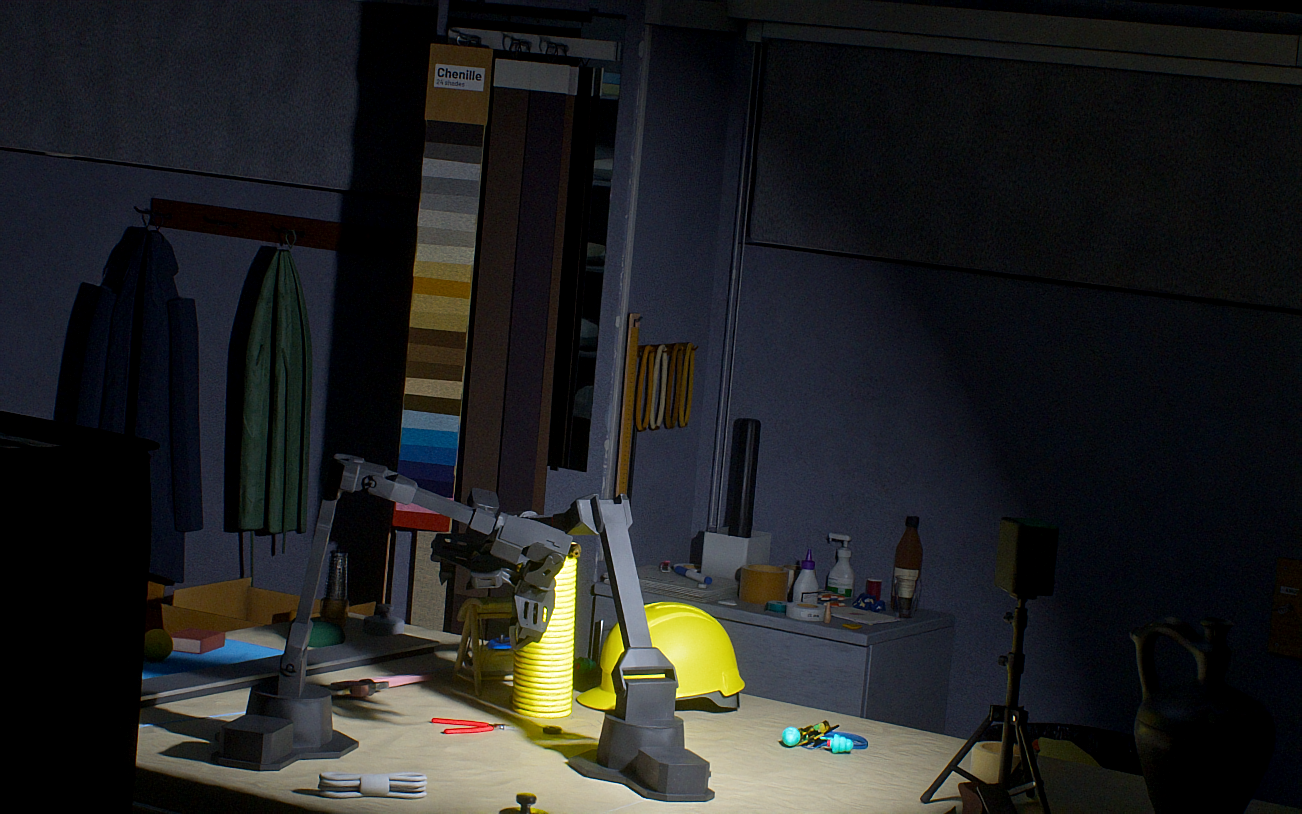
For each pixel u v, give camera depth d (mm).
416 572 7546
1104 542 7139
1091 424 7141
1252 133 6858
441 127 7373
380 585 8143
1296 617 6906
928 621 7199
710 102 7491
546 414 7338
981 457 7281
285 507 8180
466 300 7412
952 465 7318
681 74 7367
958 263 7228
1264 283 6862
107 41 8441
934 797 5154
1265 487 6944
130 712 1863
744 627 7116
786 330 7518
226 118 8255
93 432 1860
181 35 8307
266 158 8186
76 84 8494
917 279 7341
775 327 7533
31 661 1785
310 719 5053
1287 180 6831
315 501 8233
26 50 8578
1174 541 7056
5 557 1755
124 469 1834
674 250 7442
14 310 8714
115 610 1840
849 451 7450
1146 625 5129
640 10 7209
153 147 8370
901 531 7392
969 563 7309
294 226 8205
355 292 8138
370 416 8133
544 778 5041
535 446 7317
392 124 7991
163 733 5112
